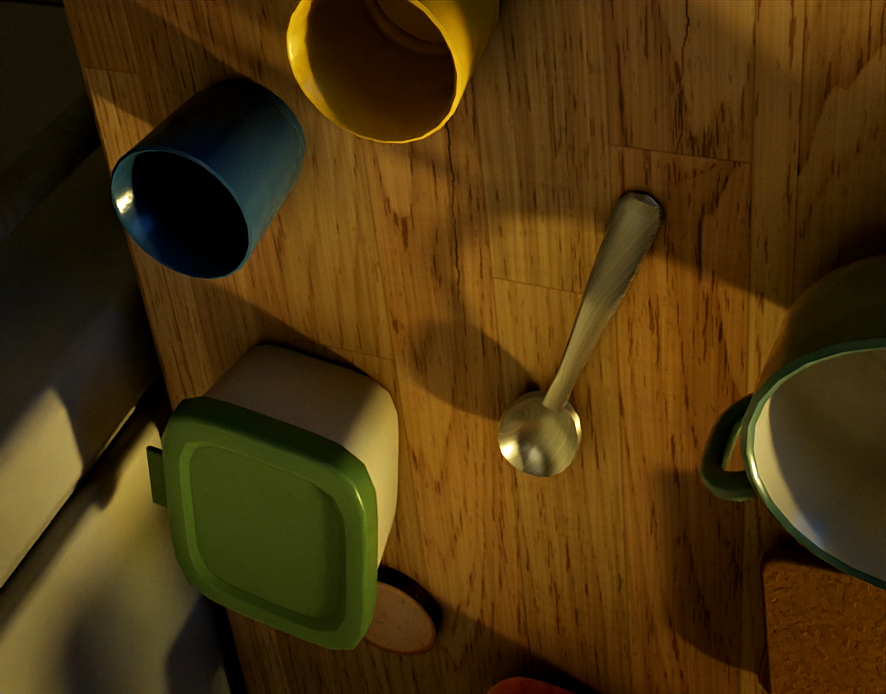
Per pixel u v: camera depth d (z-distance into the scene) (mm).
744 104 349
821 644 422
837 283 325
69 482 488
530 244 404
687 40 346
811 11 328
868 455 357
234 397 447
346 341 462
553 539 469
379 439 448
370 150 412
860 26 324
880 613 404
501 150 390
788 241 364
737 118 352
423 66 369
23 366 490
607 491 445
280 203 404
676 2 342
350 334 459
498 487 467
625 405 421
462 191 405
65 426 482
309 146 422
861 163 343
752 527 425
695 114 356
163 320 499
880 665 415
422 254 425
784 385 348
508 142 388
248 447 429
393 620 523
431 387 455
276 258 455
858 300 311
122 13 427
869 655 415
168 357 509
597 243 393
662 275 389
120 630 530
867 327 299
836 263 362
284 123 408
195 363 504
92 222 570
